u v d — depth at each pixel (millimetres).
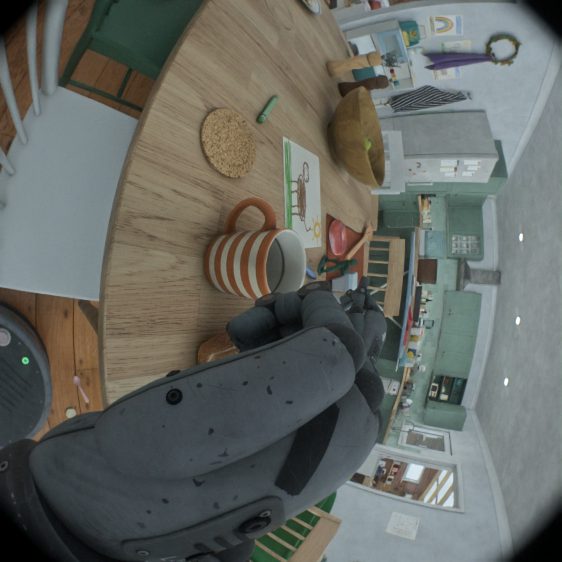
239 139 289
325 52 521
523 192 2072
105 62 555
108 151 369
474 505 1190
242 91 286
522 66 867
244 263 228
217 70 242
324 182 530
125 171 182
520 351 1991
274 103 335
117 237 183
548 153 1259
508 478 1182
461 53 1109
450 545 834
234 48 256
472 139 1753
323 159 521
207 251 267
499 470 1440
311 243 490
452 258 3844
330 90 549
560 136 967
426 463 2152
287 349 50
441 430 2842
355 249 720
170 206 227
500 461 1521
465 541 809
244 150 299
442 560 712
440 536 973
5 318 336
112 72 597
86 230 361
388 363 3979
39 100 200
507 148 2023
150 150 197
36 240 279
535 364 1538
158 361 225
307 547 450
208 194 266
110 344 181
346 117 437
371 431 55
